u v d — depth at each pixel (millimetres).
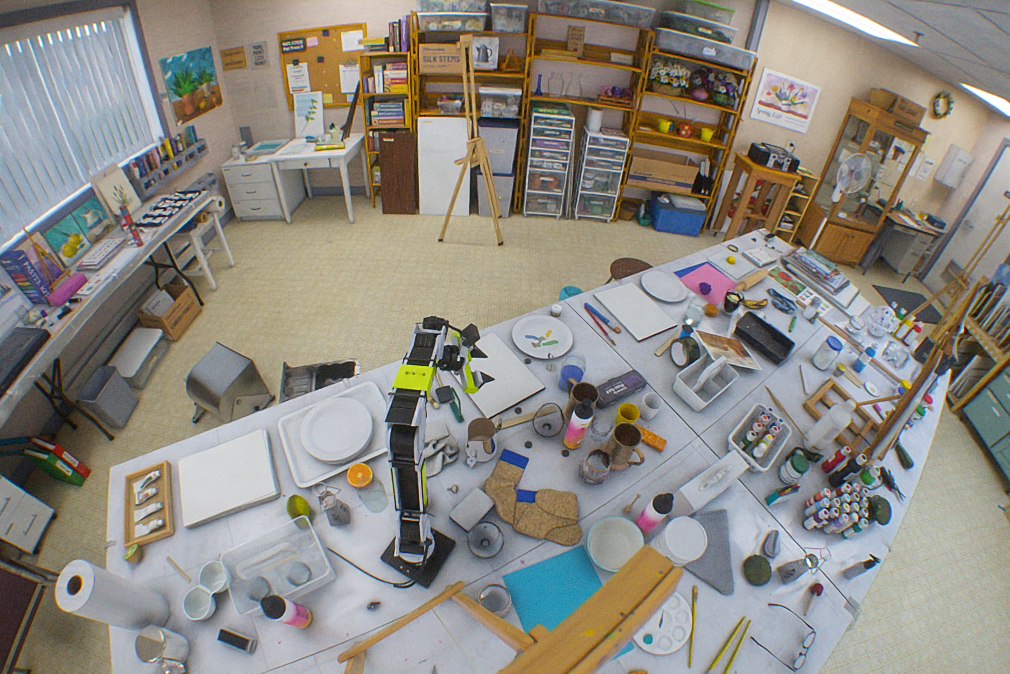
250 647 673
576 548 944
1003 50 896
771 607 796
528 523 971
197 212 2357
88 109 1676
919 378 901
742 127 3153
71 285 1475
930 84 2432
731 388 1361
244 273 2877
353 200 3814
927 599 1220
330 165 3094
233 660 647
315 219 3520
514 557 924
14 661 568
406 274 2939
